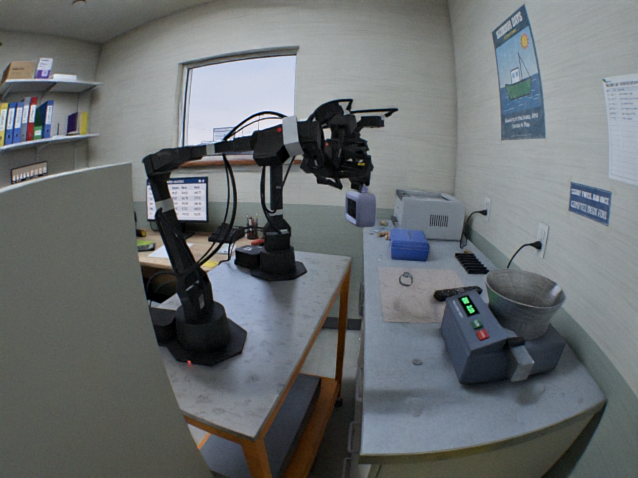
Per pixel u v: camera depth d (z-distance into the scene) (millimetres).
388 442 426
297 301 932
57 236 193
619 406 280
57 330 183
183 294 611
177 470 346
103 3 1167
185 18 1850
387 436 440
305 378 1366
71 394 180
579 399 391
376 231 1786
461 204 1569
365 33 1790
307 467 944
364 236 1681
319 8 1762
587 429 368
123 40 1927
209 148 550
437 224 1615
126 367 290
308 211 2179
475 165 1588
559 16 476
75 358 202
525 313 520
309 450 1026
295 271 1138
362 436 445
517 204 1079
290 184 2144
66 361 187
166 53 1953
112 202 277
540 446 397
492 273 695
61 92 1635
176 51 1944
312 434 1119
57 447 125
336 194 2126
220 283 1026
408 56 1802
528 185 976
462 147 1812
